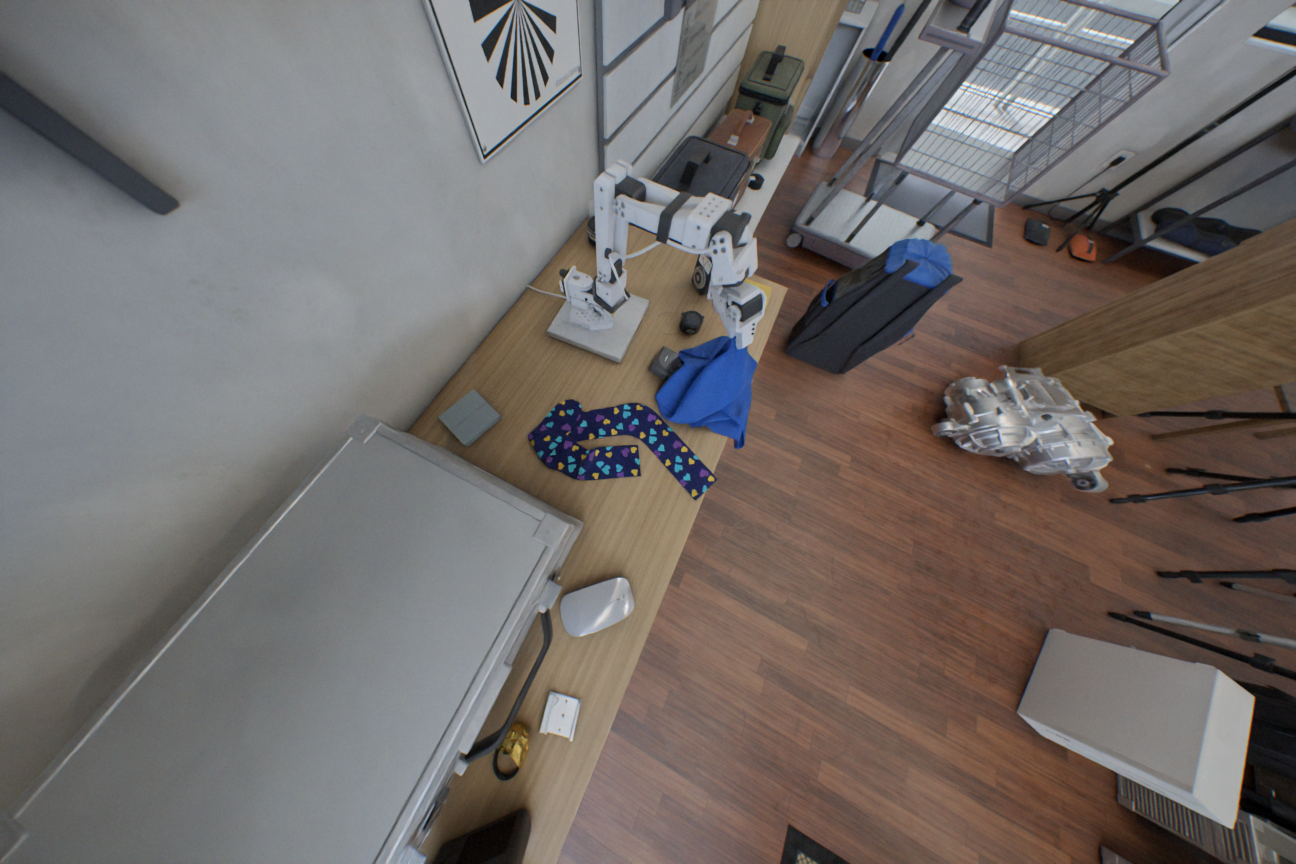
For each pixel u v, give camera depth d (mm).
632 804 919
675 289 625
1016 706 1050
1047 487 1347
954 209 2026
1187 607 1191
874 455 1366
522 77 389
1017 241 1943
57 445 209
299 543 270
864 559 1203
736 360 444
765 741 986
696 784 942
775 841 904
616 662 391
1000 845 922
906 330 1153
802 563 1187
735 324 355
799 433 1389
